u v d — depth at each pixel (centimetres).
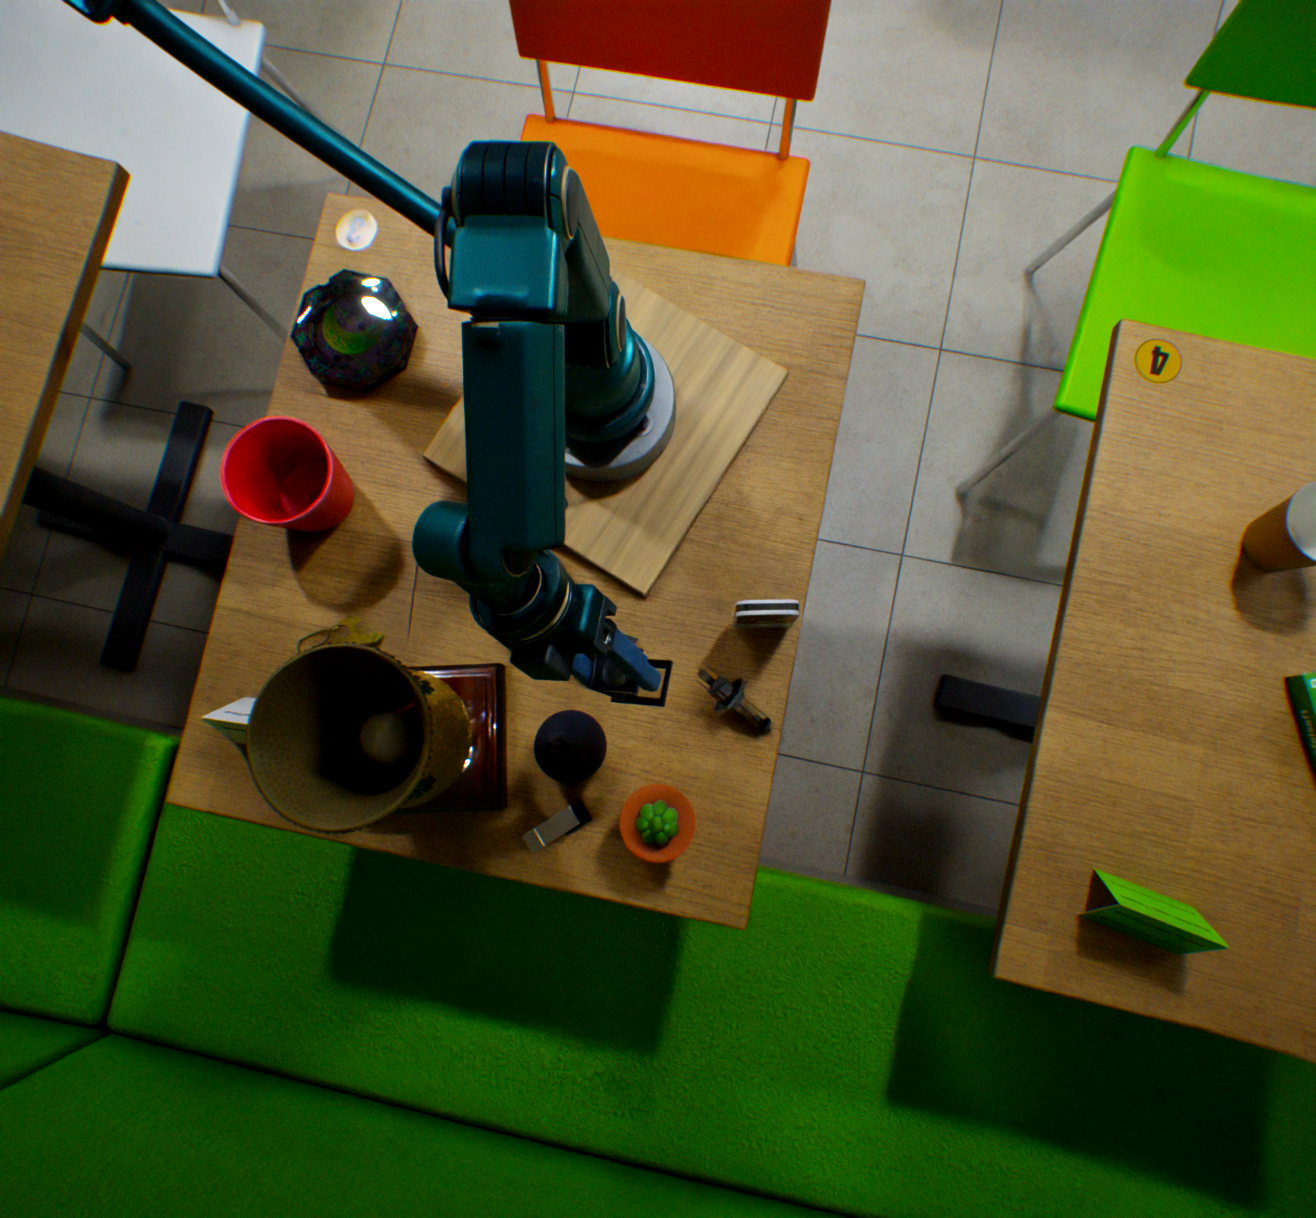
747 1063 113.1
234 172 134.0
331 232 100.3
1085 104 177.7
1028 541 166.5
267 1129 102.7
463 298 48.9
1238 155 174.8
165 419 177.4
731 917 88.6
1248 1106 109.9
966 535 167.2
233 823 120.0
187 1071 112.2
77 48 137.2
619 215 129.8
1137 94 177.4
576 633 62.0
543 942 116.2
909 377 171.7
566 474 93.8
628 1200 104.4
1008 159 176.8
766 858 158.5
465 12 186.6
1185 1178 109.1
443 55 185.4
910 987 113.5
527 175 48.3
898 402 171.2
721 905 88.8
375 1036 115.5
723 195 129.5
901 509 168.4
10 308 100.9
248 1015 116.6
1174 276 124.9
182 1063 114.0
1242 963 85.9
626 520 92.8
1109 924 86.1
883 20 182.1
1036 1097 111.0
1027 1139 110.4
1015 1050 111.9
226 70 70.5
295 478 95.8
